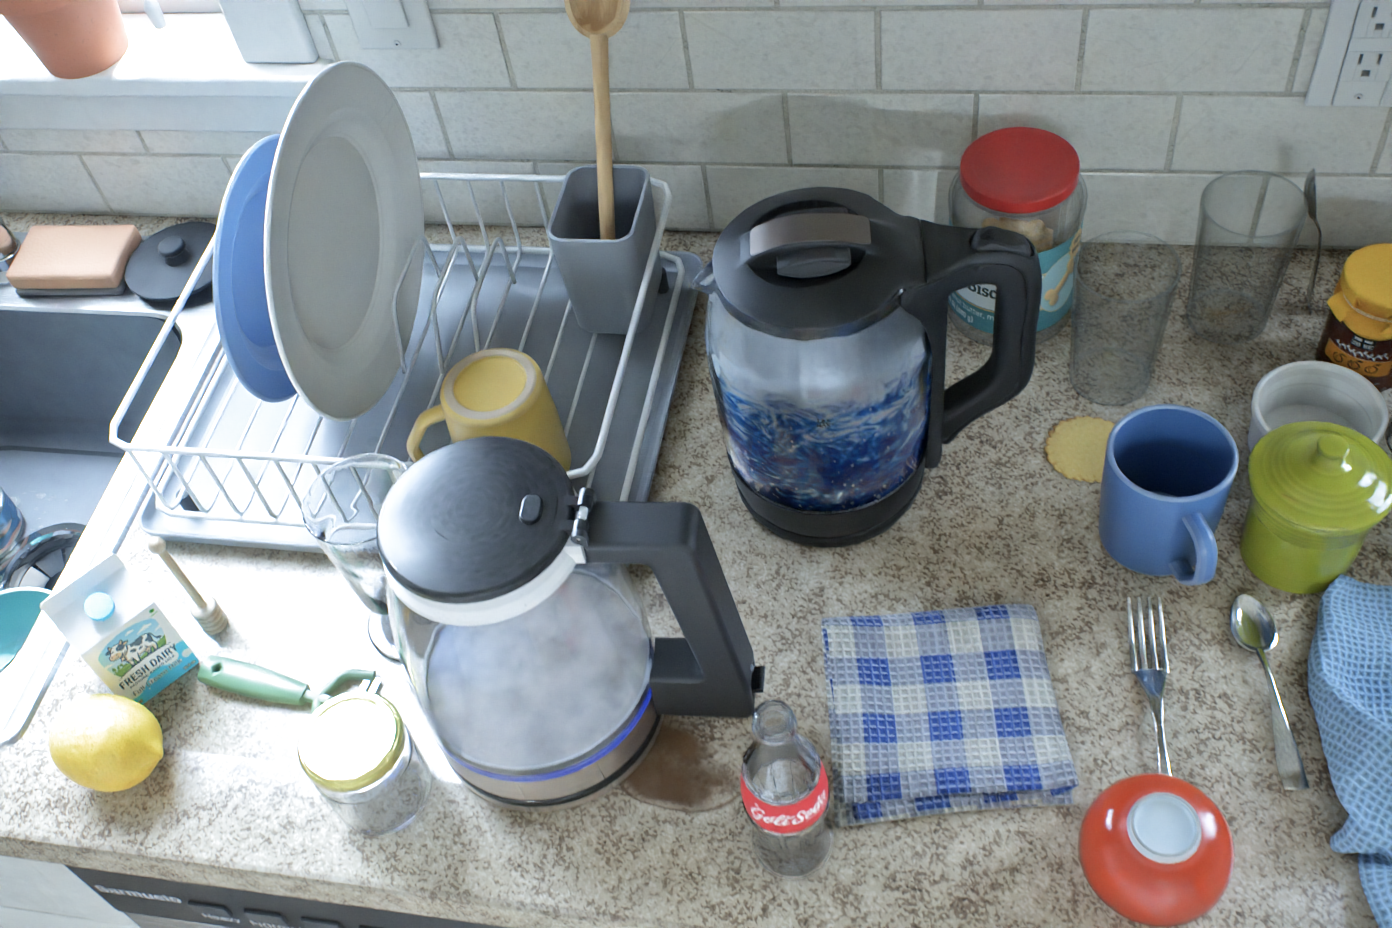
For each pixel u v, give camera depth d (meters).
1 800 0.998
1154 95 1.073
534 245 1.290
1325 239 1.149
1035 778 0.892
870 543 1.037
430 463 0.835
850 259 0.875
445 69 1.177
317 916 1.003
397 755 0.887
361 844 0.940
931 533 1.036
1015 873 0.870
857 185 1.194
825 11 1.067
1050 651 0.962
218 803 0.974
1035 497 1.043
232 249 1.034
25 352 1.376
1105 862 0.829
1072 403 1.094
